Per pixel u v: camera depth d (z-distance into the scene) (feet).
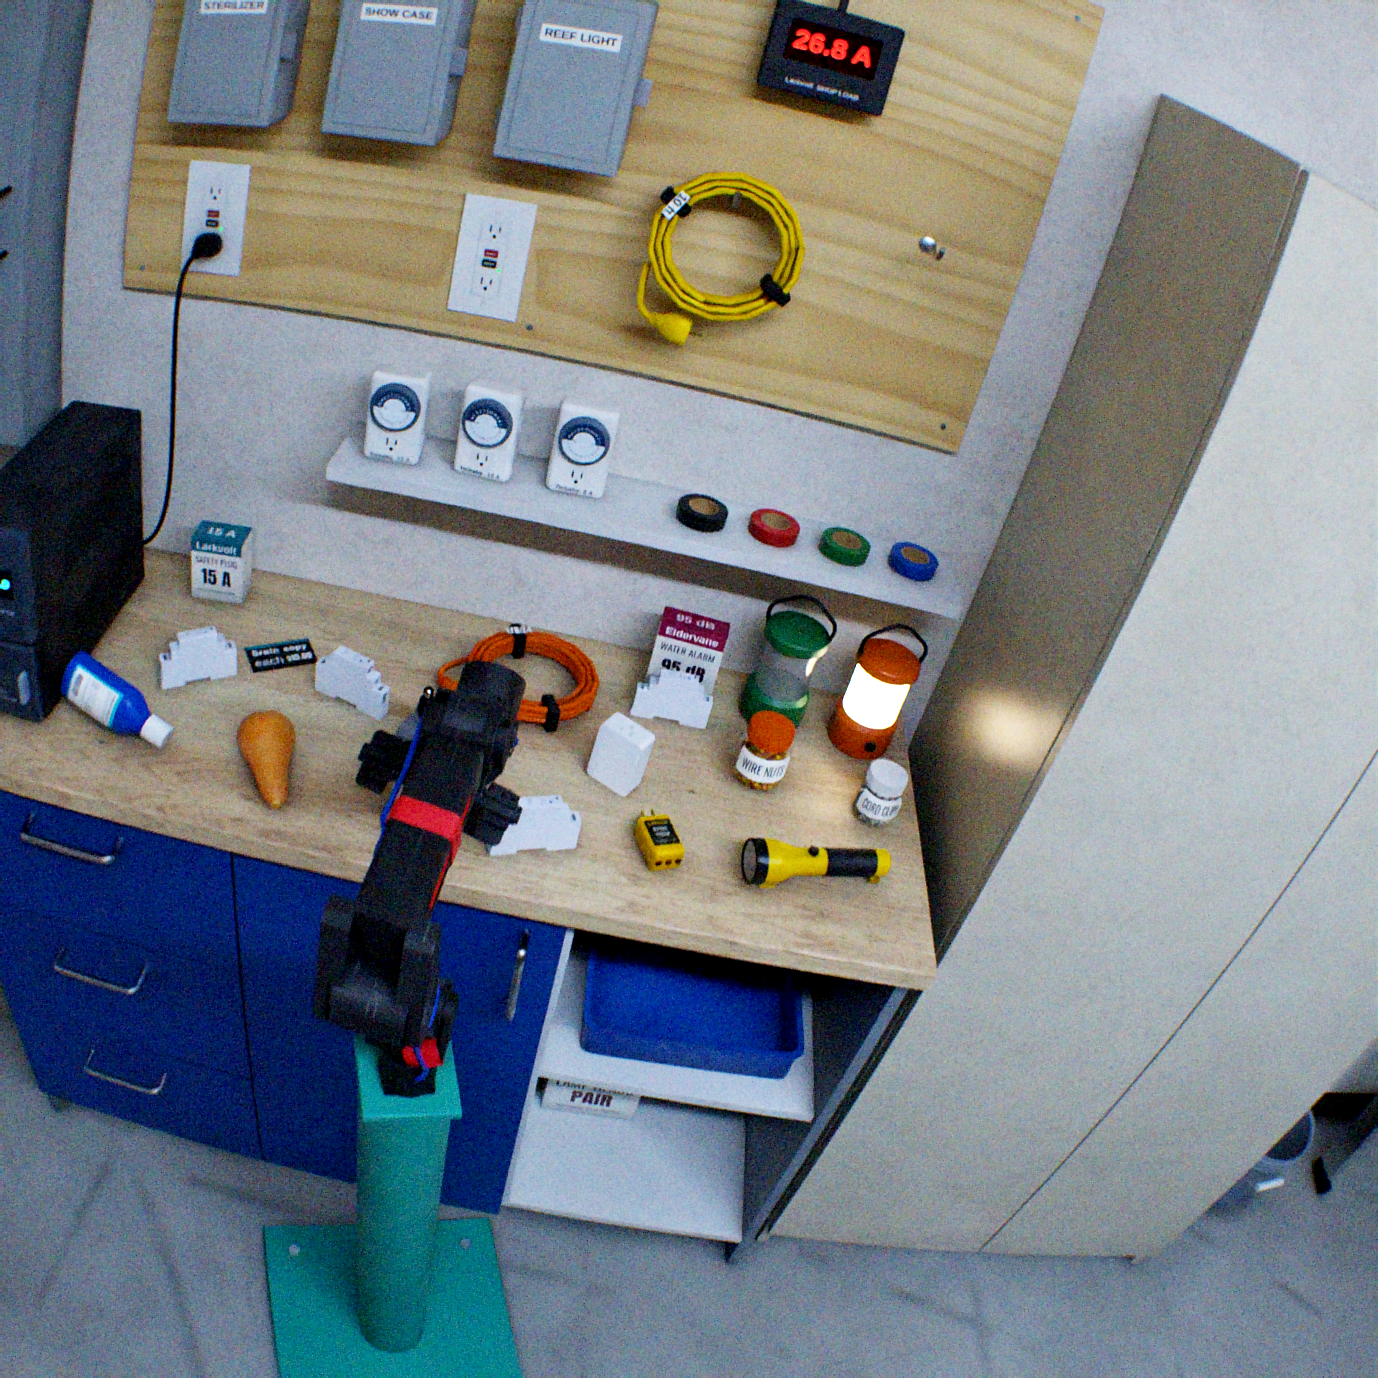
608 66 3.551
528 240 4.212
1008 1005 4.767
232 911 4.416
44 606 3.956
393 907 2.711
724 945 4.216
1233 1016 4.802
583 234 4.205
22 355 4.205
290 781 4.290
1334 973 4.617
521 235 4.200
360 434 4.710
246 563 4.984
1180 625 3.566
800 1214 5.968
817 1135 5.253
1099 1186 5.758
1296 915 4.381
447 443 4.798
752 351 4.468
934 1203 5.862
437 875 2.828
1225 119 3.697
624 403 4.699
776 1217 6.052
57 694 4.243
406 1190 4.036
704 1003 5.583
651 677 4.982
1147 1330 6.153
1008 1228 6.057
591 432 4.462
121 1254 5.252
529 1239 6.041
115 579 4.630
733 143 3.952
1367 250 2.702
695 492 4.925
